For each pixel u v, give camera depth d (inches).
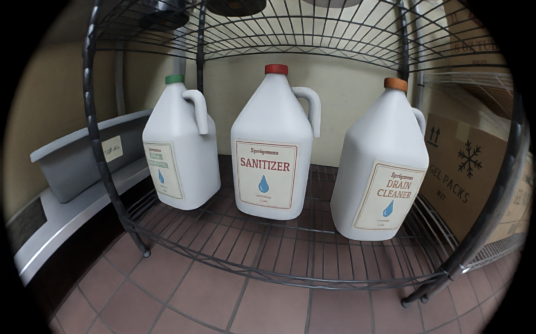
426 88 13.72
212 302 11.08
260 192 11.51
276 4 13.84
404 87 6.80
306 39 15.86
